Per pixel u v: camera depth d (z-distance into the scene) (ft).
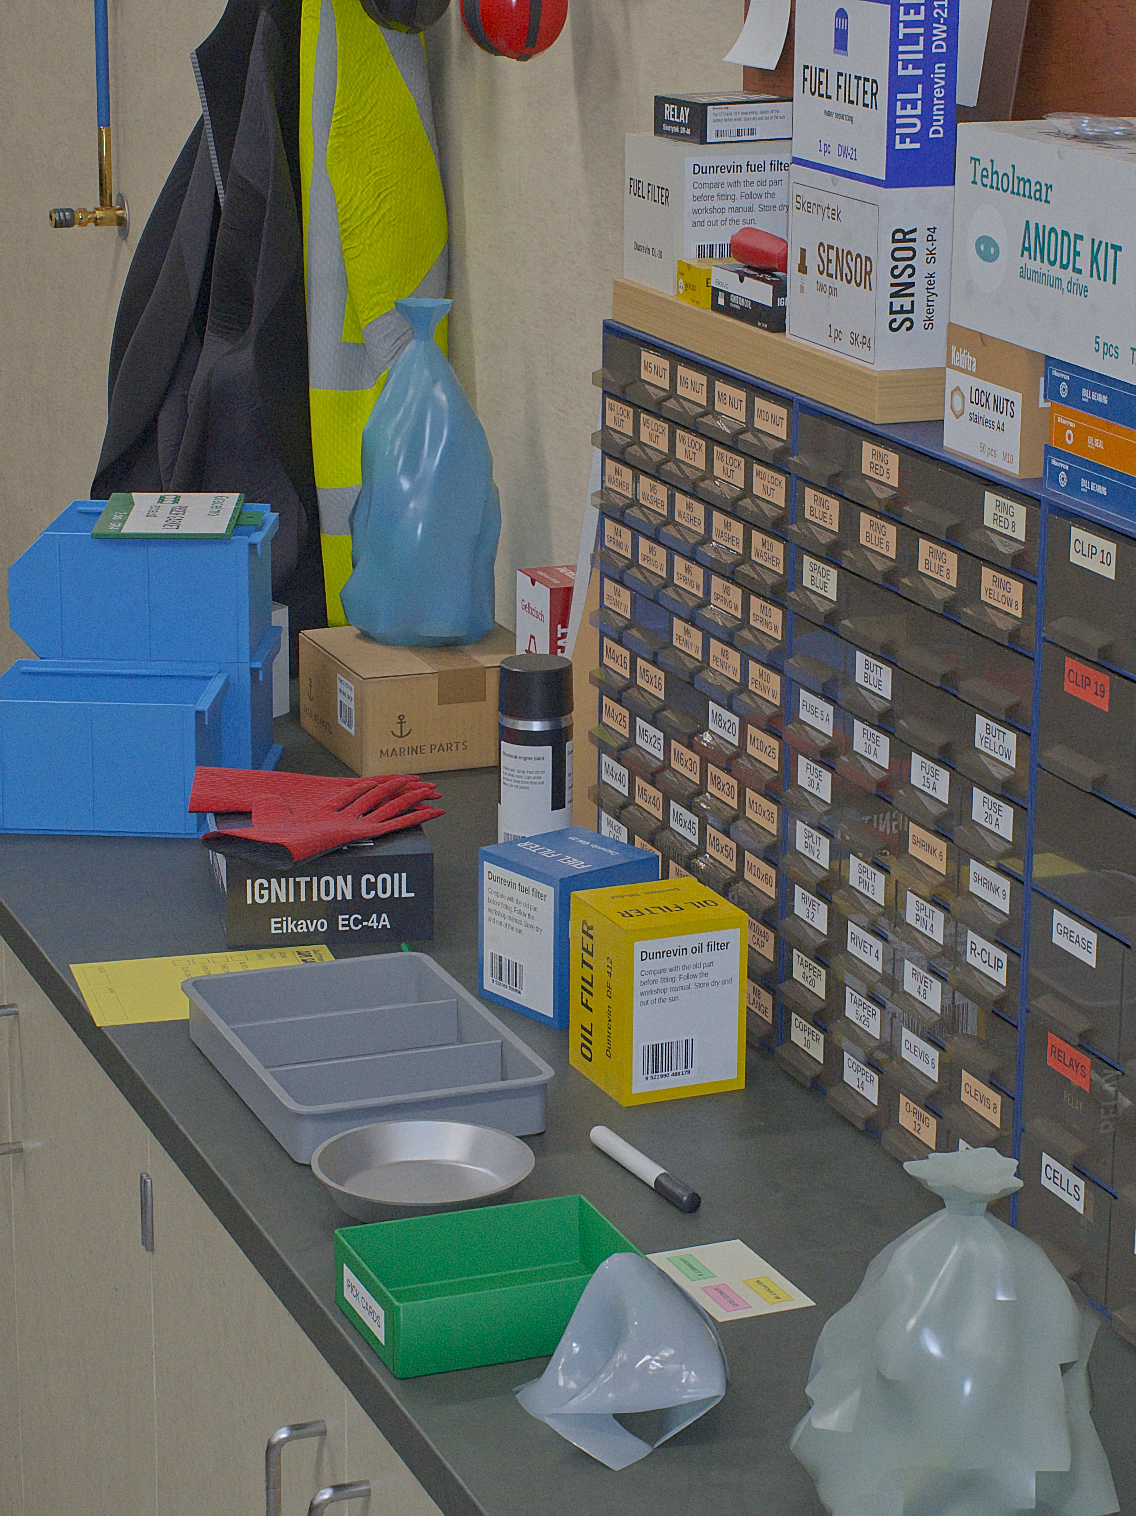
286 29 12.332
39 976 9.915
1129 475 7.341
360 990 9.388
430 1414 7.201
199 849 10.766
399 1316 7.310
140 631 11.226
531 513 11.879
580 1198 7.848
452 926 10.101
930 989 8.289
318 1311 7.703
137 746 10.790
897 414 8.339
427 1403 7.248
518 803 10.284
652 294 9.463
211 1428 9.029
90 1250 10.090
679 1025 8.807
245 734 11.294
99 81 16.090
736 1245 8.004
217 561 11.152
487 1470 6.973
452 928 10.085
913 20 8.159
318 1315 7.706
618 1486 6.914
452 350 12.440
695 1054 8.846
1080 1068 7.664
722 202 9.389
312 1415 8.178
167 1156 9.188
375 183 12.052
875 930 8.532
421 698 11.483
